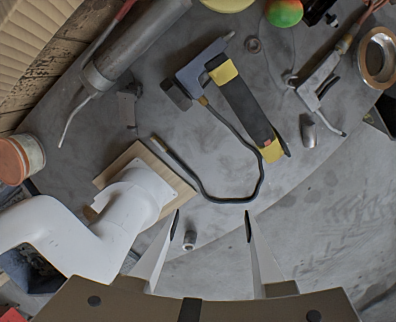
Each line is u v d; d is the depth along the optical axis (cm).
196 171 42.3
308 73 37.4
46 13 6.3
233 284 100.9
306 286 80.4
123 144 47.4
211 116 42.7
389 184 77.5
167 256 41.1
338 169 95.7
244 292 96.2
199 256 113.6
